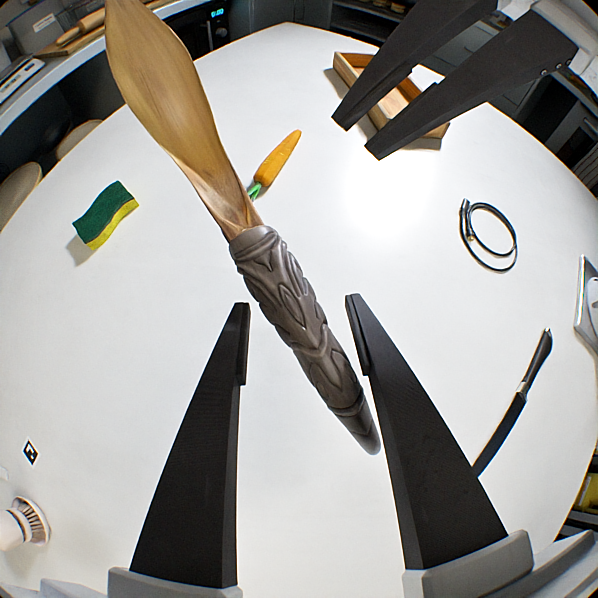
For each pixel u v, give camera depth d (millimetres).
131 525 267
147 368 339
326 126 488
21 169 582
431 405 66
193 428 65
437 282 394
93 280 373
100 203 386
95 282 372
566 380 351
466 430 328
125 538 258
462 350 364
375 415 334
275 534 280
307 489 302
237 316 98
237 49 607
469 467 51
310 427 328
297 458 315
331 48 625
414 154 478
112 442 304
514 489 295
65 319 351
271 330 363
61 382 322
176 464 57
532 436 322
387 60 65
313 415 332
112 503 274
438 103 63
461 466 51
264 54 594
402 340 365
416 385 71
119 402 322
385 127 72
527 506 282
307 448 319
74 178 439
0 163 600
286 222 413
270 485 302
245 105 504
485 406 339
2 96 283
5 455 266
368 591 249
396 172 458
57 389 318
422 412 65
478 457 309
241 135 472
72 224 373
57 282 369
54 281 369
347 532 283
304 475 308
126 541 256
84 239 365
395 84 71
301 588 252
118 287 371
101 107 676
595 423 321
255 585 251
